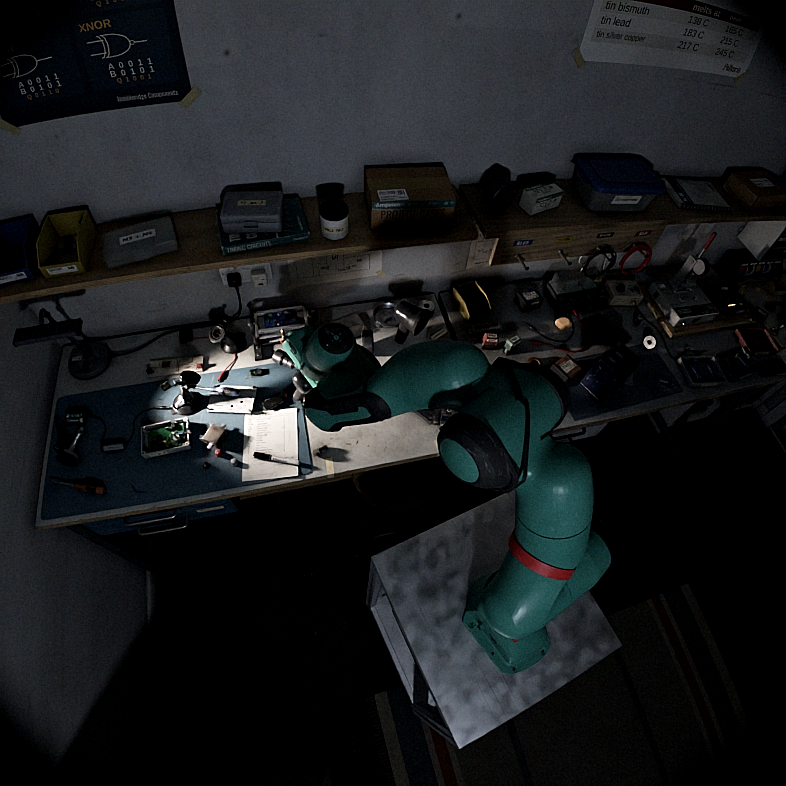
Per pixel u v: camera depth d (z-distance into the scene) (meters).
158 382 1.331
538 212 1.222
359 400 0.758
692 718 1.634
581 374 1.457
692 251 1.786
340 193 1.210
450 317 1.554
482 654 0.980
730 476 2.267
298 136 1.049
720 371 1.488
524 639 0.923
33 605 1.015
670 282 1.644
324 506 2.051
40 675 0.959
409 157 1.167
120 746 1.218
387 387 0.727
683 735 1.597
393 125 1.082
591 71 1.060
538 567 0.650
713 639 1.813
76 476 1.153
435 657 0.972
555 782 1.509
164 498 1.144
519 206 1.236
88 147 0.931
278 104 0.974
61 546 1.207
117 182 1.020
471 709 0.917
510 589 0.696
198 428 1.259
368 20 0.869
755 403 2.436
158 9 0.751
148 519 1.181
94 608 1.310
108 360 1.349
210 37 0.823
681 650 1.787
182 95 0.901
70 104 0.844
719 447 2.361
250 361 1.397
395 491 1.470
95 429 1.232
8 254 1.012
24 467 1.104
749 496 2.209
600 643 1.003
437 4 0.868
